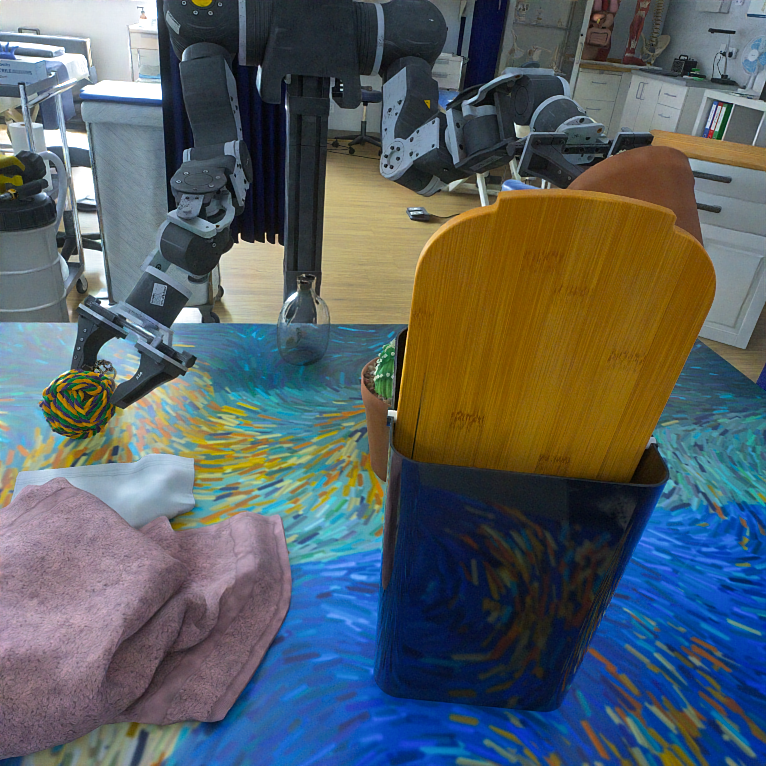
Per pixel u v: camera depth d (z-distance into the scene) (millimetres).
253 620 534
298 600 561
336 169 5353
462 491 381
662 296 347
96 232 3209
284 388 857
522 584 419
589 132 718
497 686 476
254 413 801
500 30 5553
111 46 5717
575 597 423
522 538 398
